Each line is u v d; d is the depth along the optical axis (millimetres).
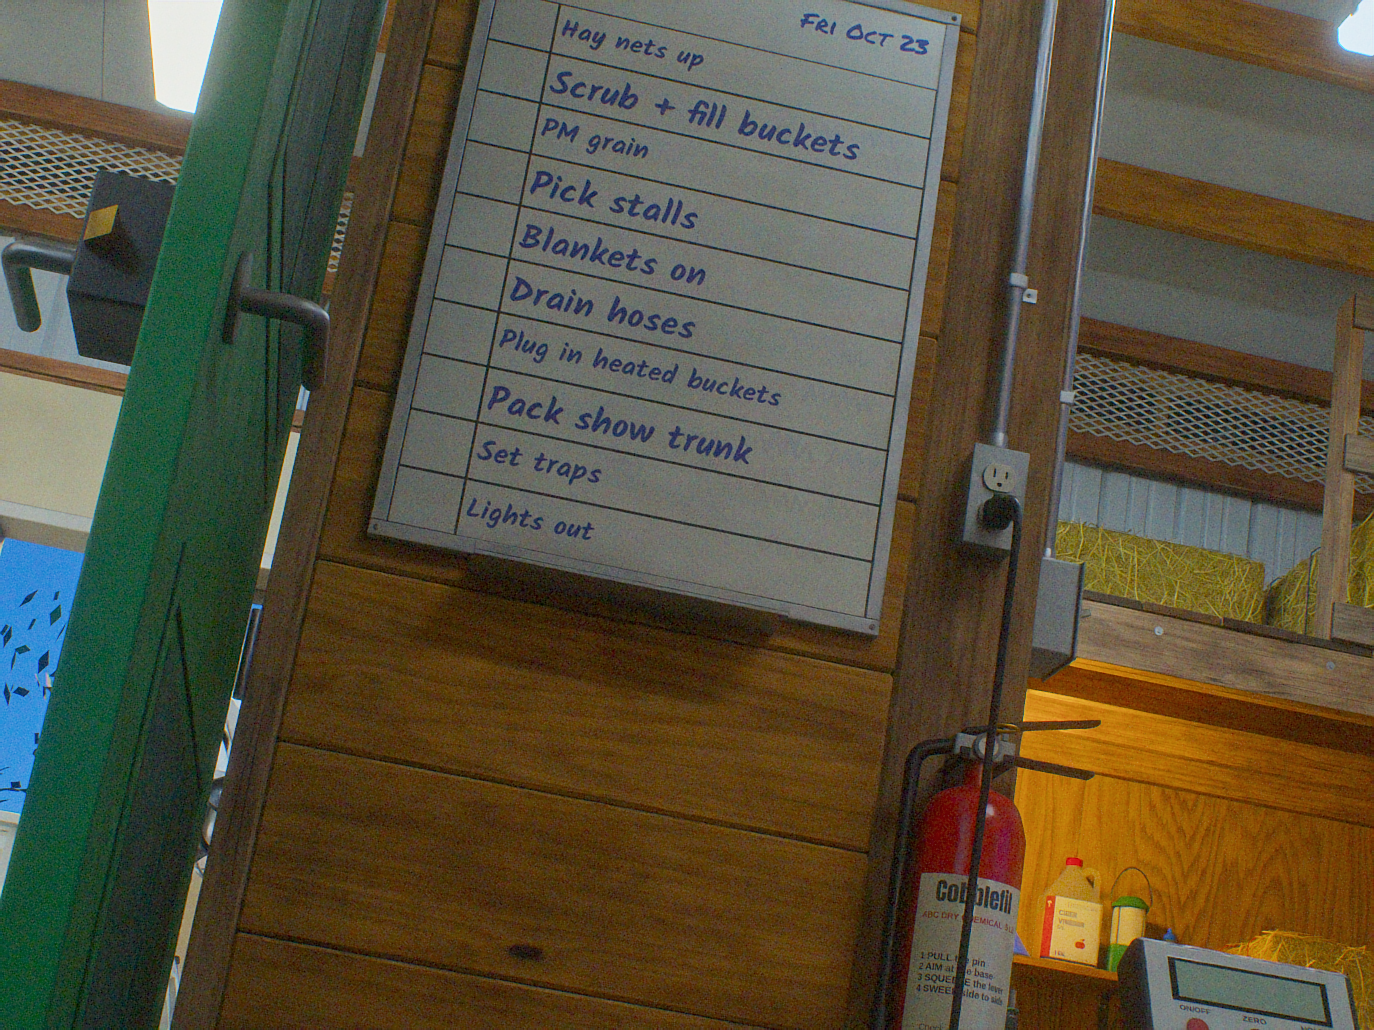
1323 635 5443
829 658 2368
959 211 2537
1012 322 2473
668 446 2388
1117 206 6206
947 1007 2169
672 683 2330
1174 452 6720
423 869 2235
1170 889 6240
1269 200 6291
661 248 2450
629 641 2335
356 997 2190
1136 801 6295
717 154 2492
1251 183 6270
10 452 6050
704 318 2435
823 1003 2263
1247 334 6744
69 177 6393
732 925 2270
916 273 2488
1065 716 5939
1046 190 2561
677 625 2349
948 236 2525
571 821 2273
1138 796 6300
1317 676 5376
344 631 2289
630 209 2456
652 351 2415
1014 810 2254
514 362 2386
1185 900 6238
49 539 6143
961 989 2140
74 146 6432
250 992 2175
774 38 2544
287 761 2243
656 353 2415
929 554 2415
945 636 2392
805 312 2456
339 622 2291
